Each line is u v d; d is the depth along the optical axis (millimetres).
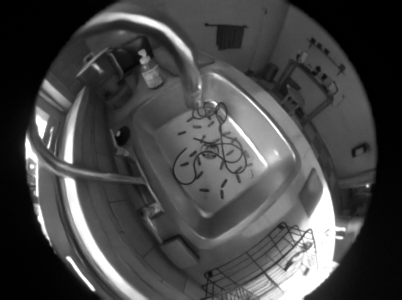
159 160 364
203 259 200
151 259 154
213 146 476
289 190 241
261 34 690
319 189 222
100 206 133
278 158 347
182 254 181
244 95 330
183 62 68
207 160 445
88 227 60
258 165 432
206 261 197
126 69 399
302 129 1288
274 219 222
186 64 71
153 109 374
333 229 129
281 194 238
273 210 230
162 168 342
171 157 451
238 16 408
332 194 922
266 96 330
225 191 410
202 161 444
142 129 373
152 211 201
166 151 459
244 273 173
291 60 737
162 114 429
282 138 286
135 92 355
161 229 227
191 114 505
